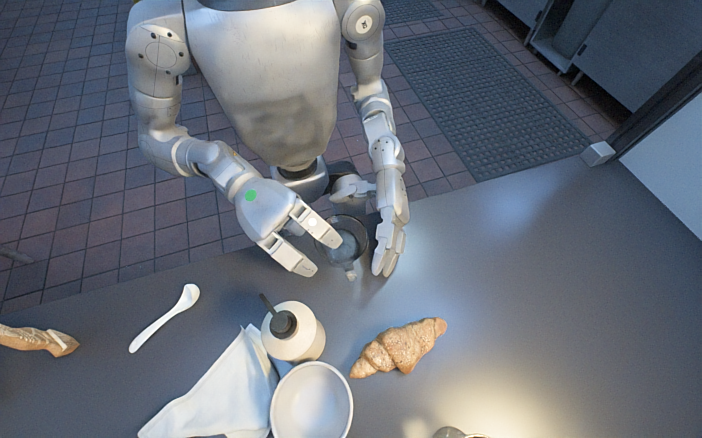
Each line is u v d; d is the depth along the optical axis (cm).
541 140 179.2
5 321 45.7
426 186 160.7
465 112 192.0
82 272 133.4
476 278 50.4
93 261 135.8
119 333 45.1
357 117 188.1
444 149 175.0
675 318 47.4
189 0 35.3
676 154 54.9
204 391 41.1
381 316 46.9
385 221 42.5
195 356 43.6
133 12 35.7
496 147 175.7
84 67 210.6
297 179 66.1
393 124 49.6
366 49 47.4
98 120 183.3
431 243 53.7
